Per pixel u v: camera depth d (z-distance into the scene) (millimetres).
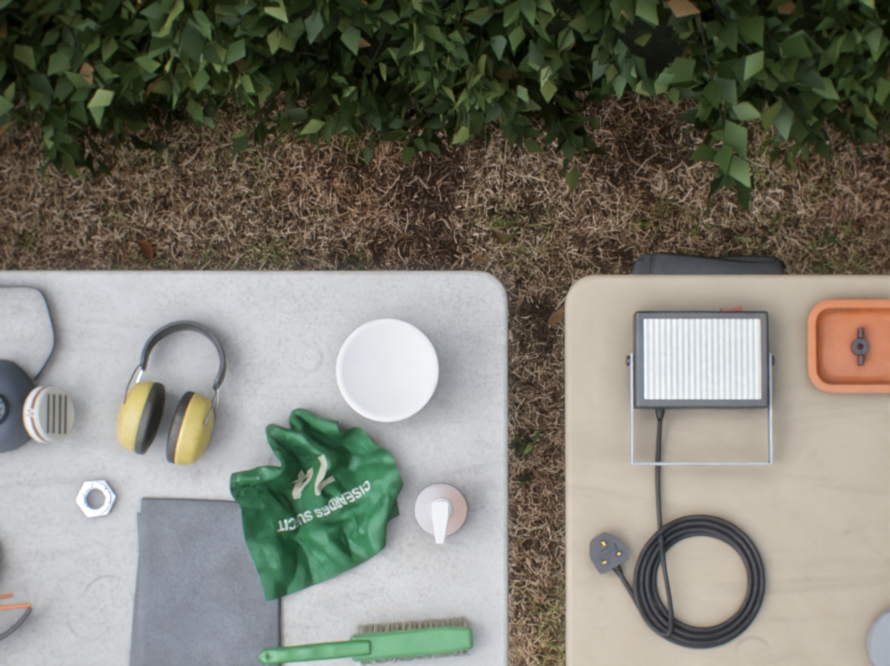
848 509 2738
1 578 2732
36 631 2727
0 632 2727
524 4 2442
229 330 2758
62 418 2694
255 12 2533
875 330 2753
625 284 2762
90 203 3522
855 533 2736
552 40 2795
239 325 2758
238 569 2720
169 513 2725
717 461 2743
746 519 2737
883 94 2549
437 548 2735
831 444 2745
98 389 2752
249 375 2753
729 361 2696
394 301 2760
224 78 2718
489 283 2762
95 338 2757
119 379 2753
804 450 2744
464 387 2751
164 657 2709
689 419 2748
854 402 2749
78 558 2734
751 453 2744
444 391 2751
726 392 2692
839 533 2736
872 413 2748
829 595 2729
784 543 2735
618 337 2756
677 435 2746
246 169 3527
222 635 2712
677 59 2778
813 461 2743
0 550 2735
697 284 2762
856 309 2741
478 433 2747
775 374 2752
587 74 3318
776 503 2739
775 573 2732
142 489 2741
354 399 2618
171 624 2713
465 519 2679
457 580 2731
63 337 2757
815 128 3210
